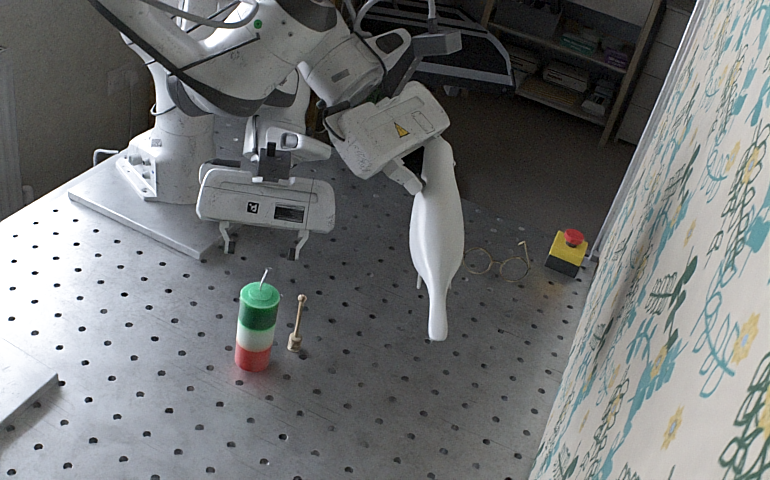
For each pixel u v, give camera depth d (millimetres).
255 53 745
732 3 829
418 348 1160
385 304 1235
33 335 1019
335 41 813
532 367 1176
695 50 1102
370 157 766
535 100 3793
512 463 999
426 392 1083
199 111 985
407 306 1242
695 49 1108
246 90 773
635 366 571
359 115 791
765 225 358
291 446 950
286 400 1015
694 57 1078
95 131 2322
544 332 1258
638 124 3755
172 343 1058
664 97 1276
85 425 901
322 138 3201
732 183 479
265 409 993
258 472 904
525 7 3586
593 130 3963
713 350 365
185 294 1152
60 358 984
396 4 2607
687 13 3350
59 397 928
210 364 1040
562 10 4002
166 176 1291
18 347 981
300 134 968
